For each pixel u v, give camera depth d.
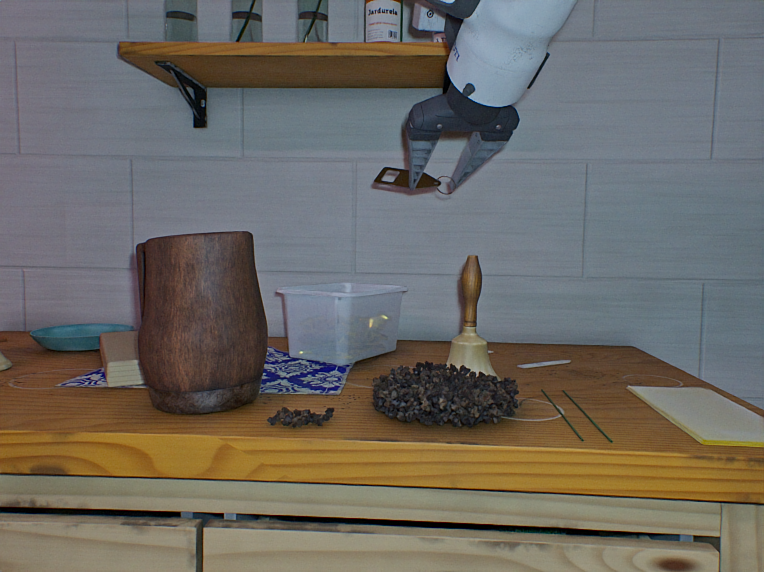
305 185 1.052
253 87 1.040
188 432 0.535
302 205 1.055
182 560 0.549
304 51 0.856
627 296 1.031
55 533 0.554
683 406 0.639
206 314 0.571
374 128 1.038
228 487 0.560
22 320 1.100
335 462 0.522
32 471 0.539
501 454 0.512
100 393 0.665
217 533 0.545
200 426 0.552
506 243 1.038
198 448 0.528
